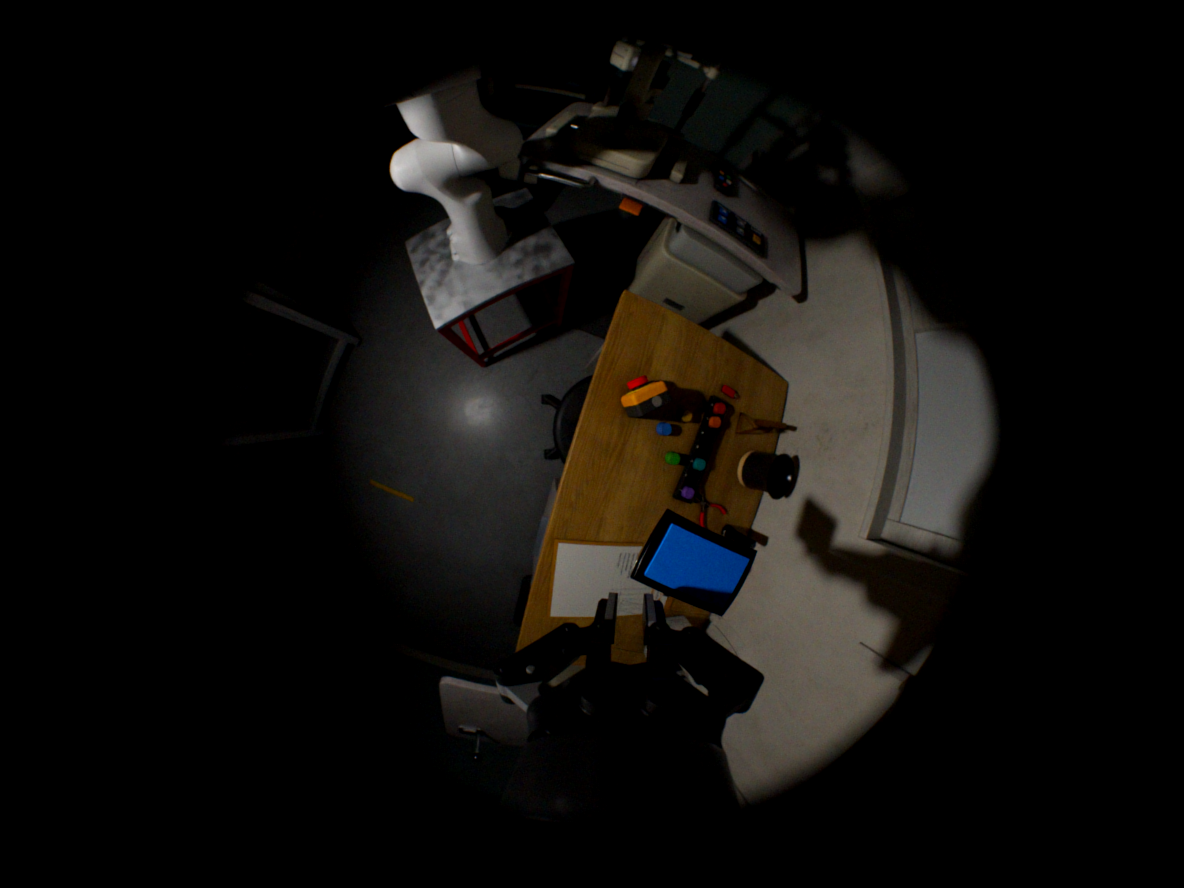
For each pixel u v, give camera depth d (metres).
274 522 0.709
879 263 0.304
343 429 0.905
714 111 0.674
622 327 0.494
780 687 0.306
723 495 0.585
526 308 1.122
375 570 0.977
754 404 0.591
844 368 0.449
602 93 0.703
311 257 0.654
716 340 0.551
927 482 0.264
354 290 0.839
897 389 0.309
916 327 0.298
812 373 0.552
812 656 0.291
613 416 0.502
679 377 0.532
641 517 0.533
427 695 0.752
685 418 0.519
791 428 0.595
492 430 1.130
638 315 0.500
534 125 0.528
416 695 0.709
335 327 0.735
